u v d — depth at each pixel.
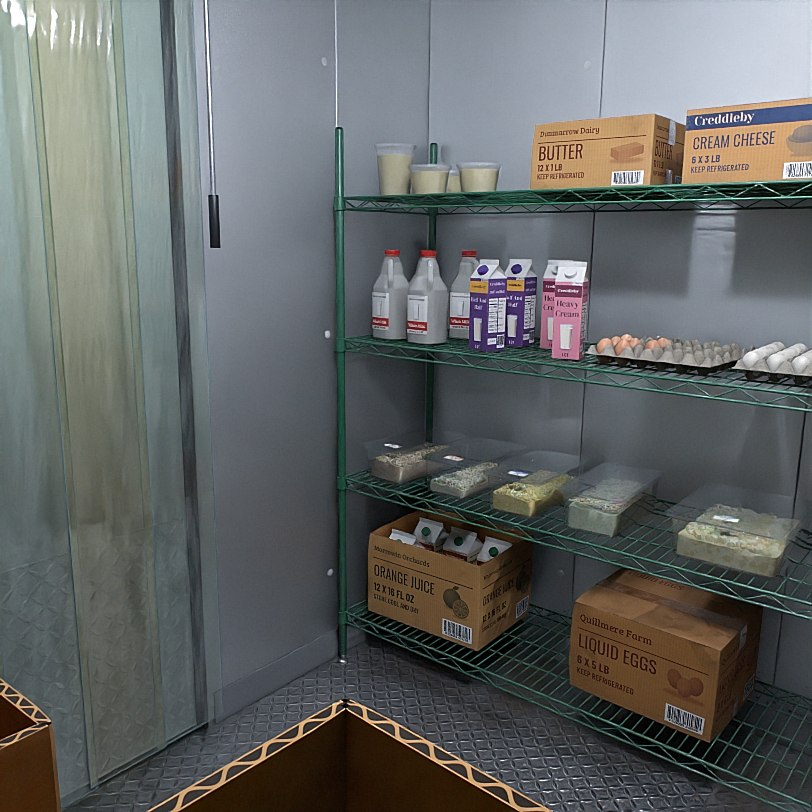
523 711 2.240
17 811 0.177
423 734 2.131
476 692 2.332
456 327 2.289
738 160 1.614
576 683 2.046
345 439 2.342
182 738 2.104
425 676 2.415
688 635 1.836
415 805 0.127
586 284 1.909
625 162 1.767
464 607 2.227
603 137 1.790
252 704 2.261
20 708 0.187
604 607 1.973
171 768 1.984
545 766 2.006
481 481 2.227
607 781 1.952
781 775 1.981
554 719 2.204
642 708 1.924
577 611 2.010
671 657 1.853
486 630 2.244
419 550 2.294
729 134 1.618
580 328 1.892
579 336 1.895
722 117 1.621
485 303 2.011
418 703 2.274
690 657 1.820
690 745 2.096
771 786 1.940
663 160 1.792
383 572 2.398
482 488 2.222
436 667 2.466
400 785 0.129
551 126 1.858
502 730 2.152
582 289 1.872
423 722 2.184
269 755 0.124
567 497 2.168
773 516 1.880
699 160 1.666
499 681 2.392
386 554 2.378
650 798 1.894
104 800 1.869
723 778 1.967
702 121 1.648
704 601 2.013
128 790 1.904
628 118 1.748
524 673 2.438
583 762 2.023
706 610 1.964
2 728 0.194
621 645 1.937
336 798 0.138
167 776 1.954
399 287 2.224
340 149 2.162
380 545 2.388
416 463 2.326
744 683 1.953
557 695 2.321
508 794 0.116
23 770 0.177
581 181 1.835
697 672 1.814
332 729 0.134
